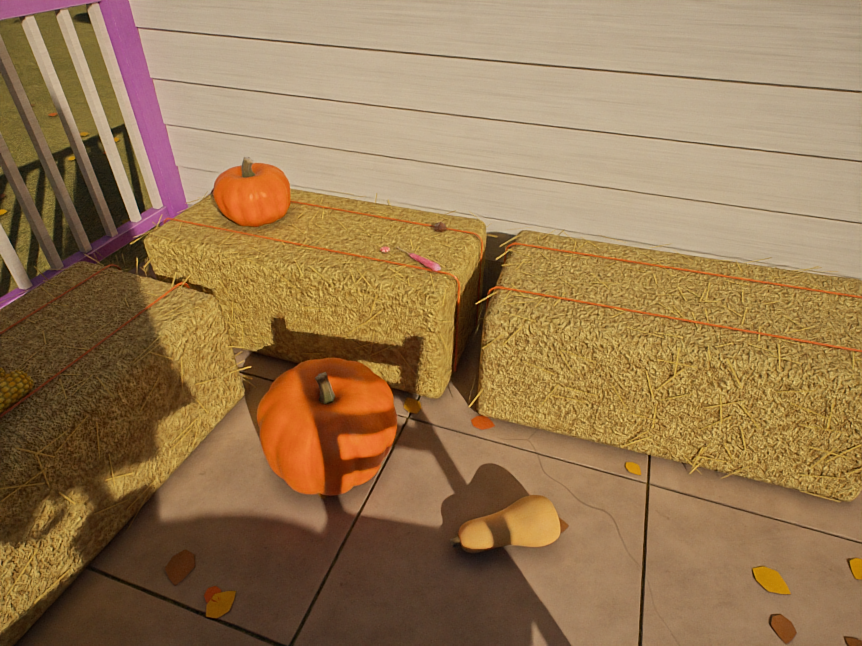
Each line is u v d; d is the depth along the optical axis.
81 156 1.704
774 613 1.091
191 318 1.271
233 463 1.365
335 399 1.254
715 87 1.331
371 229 1.578
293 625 1.068
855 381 1.110
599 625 1.071
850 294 1.335
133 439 1.175
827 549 1.197
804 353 1.165
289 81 1.688
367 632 1.058
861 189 1.350
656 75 1.359
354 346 1.501
